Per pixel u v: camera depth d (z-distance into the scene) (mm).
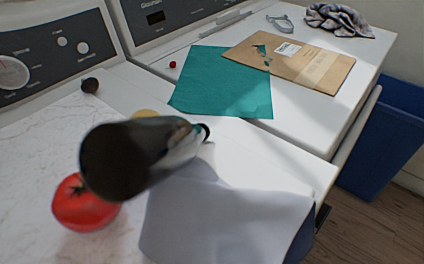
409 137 1041
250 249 285
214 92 553
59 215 259
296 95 552
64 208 259
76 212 259
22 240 292
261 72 616
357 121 727
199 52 685
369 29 821
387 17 1098
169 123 254
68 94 504
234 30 799
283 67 629
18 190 340
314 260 1171
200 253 274
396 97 1222
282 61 651
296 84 583
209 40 742
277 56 670
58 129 429
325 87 569
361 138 1196
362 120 730
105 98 496
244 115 498
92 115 457
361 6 1140
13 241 292
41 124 437
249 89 564
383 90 1246
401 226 1294
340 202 1399
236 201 298
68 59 541
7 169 365
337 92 564
